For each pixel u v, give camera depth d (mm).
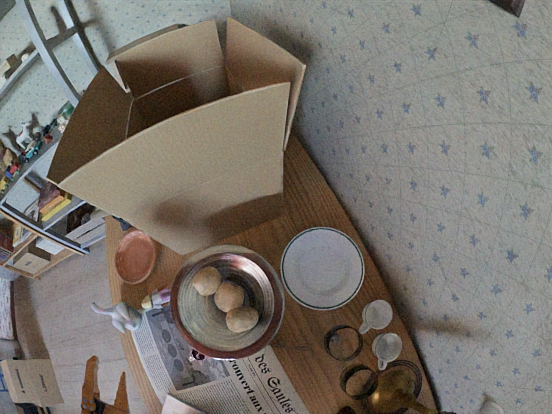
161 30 645
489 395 156
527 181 113
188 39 388
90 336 1020
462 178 208
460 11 86
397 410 323
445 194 248
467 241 227
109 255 512
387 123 308
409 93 233
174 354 405
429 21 131
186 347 416
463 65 132
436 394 336
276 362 407
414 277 381
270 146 291
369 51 254
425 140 247
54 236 934
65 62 468
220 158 267
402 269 419
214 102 174
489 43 83
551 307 80
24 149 551
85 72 603
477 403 181
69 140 195
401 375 360
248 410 350
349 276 453
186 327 290
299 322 447
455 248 254
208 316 322
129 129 391
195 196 334
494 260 182
